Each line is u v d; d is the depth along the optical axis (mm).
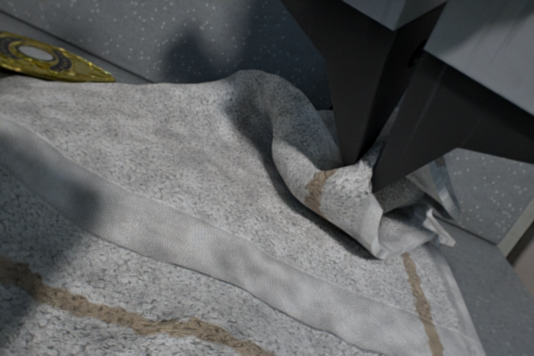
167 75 310
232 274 142
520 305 252
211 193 165
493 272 278
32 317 98
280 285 151
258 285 144
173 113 204
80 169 145
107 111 179
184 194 157
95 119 170
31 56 237
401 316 164
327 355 136
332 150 196
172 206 151
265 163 217
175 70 309
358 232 161
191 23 297
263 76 222
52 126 152
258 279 147
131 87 205
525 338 219
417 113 115
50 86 180
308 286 157
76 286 111
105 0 299
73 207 133
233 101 224
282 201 187
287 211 183
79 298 109
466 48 94
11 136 134
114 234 134
